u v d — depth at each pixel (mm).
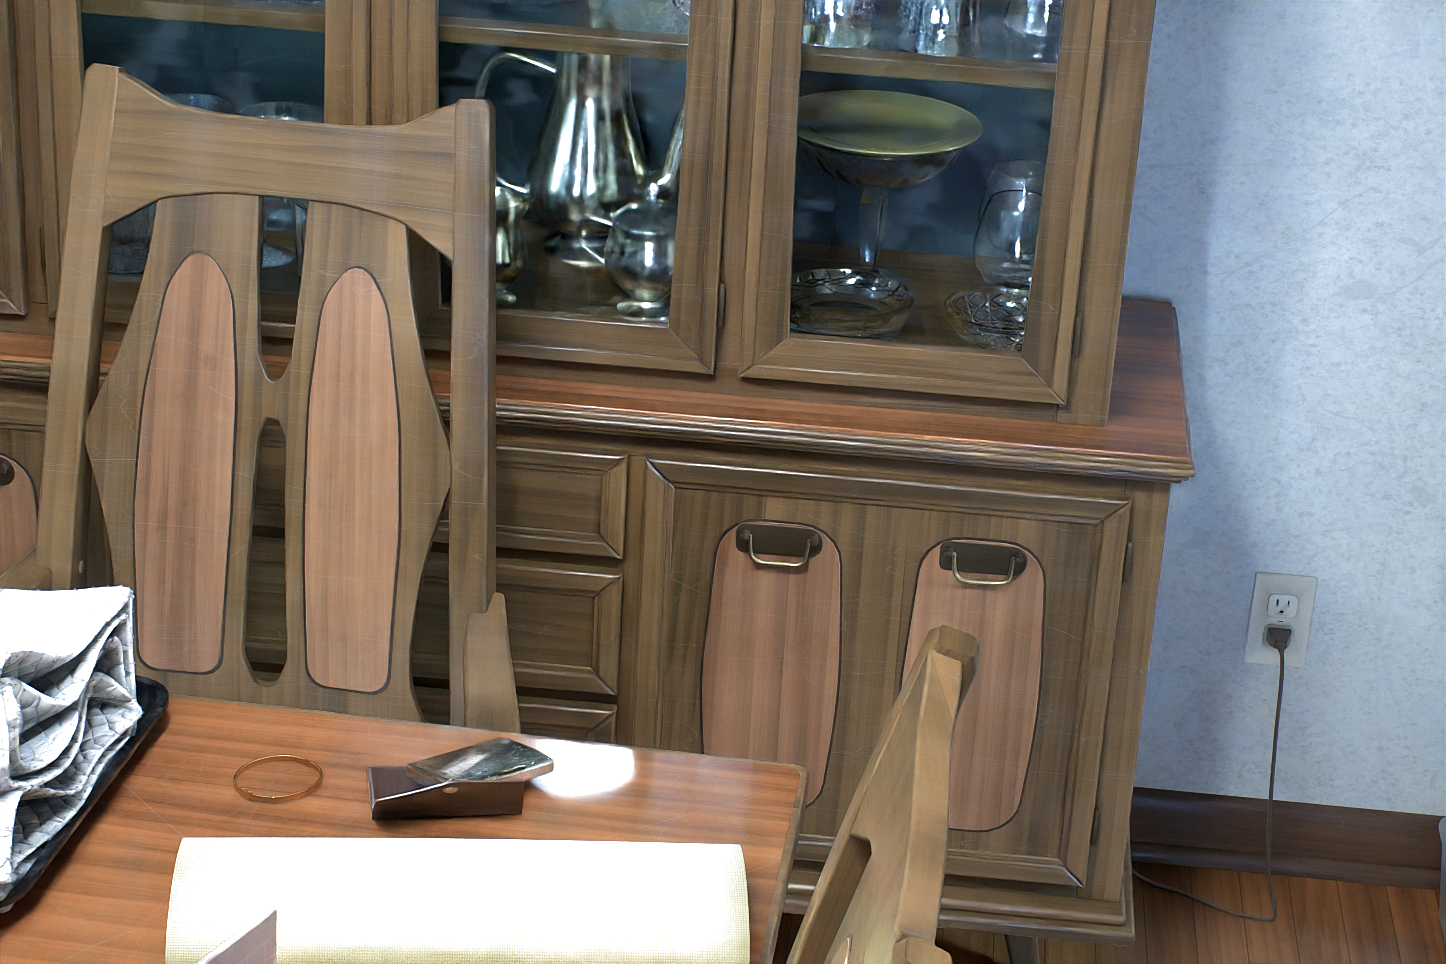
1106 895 3077
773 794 2134
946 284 3129
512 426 2922
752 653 2983
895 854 1590
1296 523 3334
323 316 2630
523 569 2965
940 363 2864
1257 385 3270
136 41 3201
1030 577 2919
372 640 2693
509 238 2966
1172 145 3167
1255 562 3358
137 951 1912
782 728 3015
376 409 2638
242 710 2204
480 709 2494
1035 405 2889
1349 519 3325
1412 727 3425
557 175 3076
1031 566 2914
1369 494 3311
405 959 1886
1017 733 2992
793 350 2873
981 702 2981
